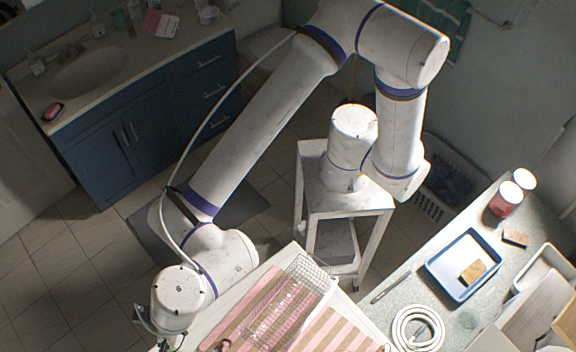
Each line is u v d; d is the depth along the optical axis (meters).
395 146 1.039
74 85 1.944
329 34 0.721
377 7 0.681
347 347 1.164
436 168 2.311
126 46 1.866
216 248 0.812
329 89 2.813
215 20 1.884
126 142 2.038
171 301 0.741
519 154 1.939
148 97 1.955
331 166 1.442
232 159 0.806
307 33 0.729
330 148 1.375
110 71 1.988
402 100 0.818
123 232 2.439
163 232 0.853
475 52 1.746
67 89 1.925
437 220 2.413
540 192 1.490
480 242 1.355
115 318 2.250
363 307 1.292
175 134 2.310
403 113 0.873
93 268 2.361
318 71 0.765
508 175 1.463
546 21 1.342
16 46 1.697
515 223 1.388
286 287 1.230
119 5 1.879
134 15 1.912
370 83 2.521
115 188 2.314
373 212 1.514
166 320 0.778
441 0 1.595
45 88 1.789
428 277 1.322
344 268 2.081
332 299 1.219
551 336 0.940
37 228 2.475
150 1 1.891
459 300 1.262
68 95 1.934
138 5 1.878
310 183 1.531
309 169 1.554
